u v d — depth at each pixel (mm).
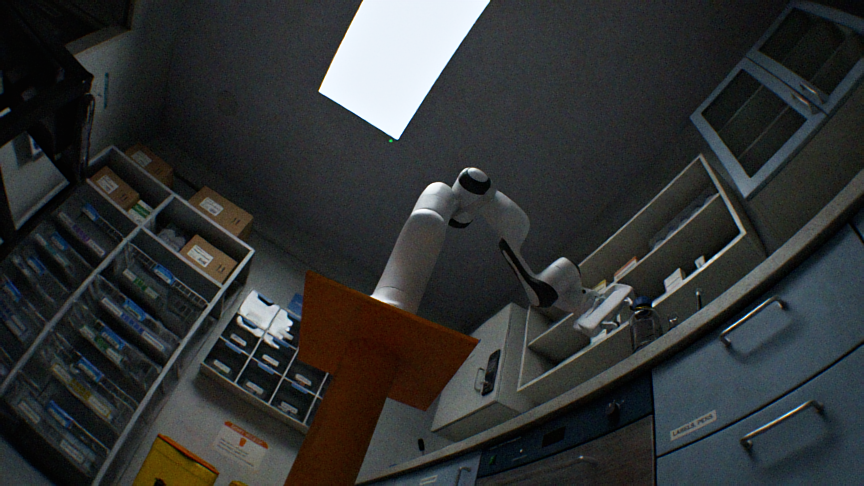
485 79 2197
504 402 1797
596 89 2061
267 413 2206
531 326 2070
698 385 593
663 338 725
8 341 1420
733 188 1450
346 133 2623
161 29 2189
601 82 2028
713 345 612
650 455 593
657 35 1774
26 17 732
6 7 643
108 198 1984
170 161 2880
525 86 2163
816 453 308
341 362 785
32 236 1594
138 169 2236
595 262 1888
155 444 1474
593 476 681
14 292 1314
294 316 2557
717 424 504
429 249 1015
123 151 2583
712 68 1768
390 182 2776
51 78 772
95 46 1653
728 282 1140
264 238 3018
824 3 1122
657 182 2062
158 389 1916
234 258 2482
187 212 2342
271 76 2477
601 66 1975
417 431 2660
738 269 1100
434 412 2827
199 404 2014
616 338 1416
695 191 1528
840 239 430
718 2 1541
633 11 1739
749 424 445
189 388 2038
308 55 2335
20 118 654
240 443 2004
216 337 2192
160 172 2396
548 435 895
